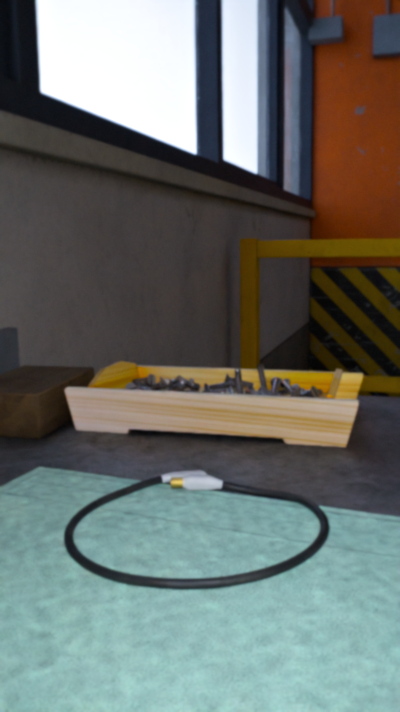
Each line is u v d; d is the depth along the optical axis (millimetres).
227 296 2467
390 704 292
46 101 1181
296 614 365
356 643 337
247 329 2454
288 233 3645
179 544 452
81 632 351
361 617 361
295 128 4339
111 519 495
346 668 318
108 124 1424
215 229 2284
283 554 436
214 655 329
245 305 2441
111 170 1428
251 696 299
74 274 1335
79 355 1368
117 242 1525
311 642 339
